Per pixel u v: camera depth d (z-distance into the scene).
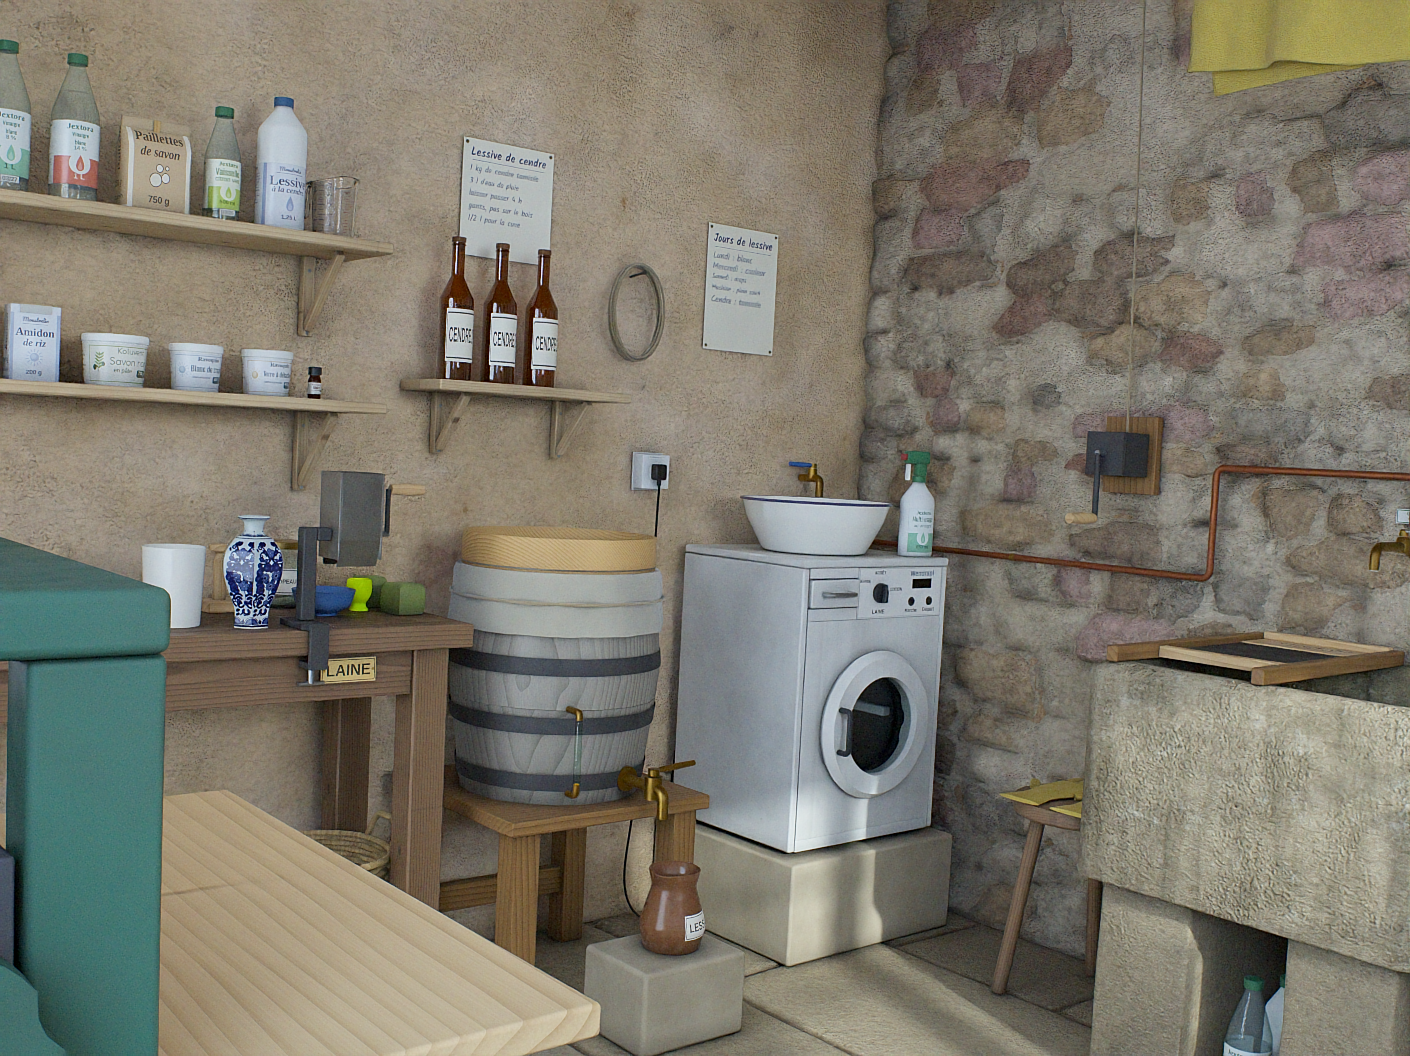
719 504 3.749
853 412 4.020
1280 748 2.412
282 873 0.895
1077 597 3.492
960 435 3.801
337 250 2.820
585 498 3.469
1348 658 2.670
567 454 3.410
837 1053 2.813
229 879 0.876
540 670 2.857
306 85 2.936
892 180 3.957
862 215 3.998
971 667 3.736
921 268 3.886
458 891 3.191
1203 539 3.224
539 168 3.291
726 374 3.715
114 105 2.702
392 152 3.073
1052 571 3.579
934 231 3.845
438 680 2.747
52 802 0.503
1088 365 3.496
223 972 0.725
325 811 3.015
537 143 3.292
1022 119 3.639
